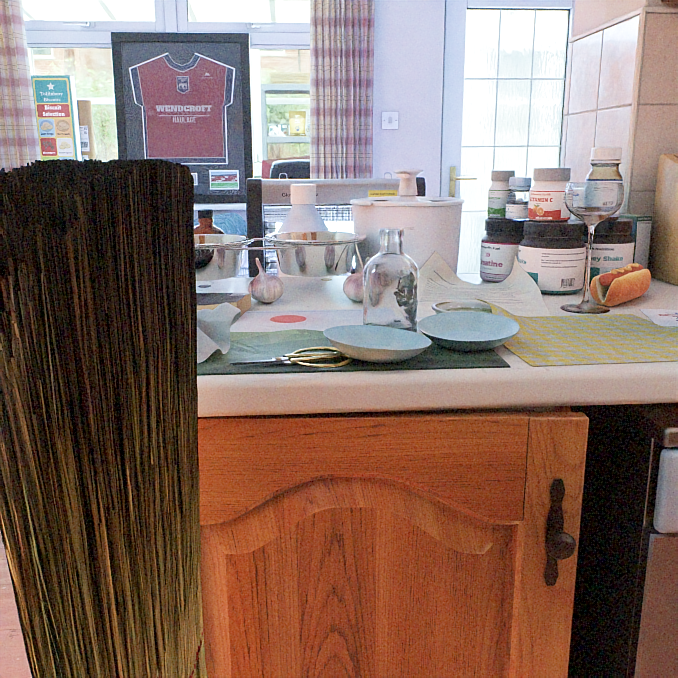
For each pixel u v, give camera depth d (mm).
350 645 799
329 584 781
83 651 397
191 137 3757
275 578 779
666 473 768
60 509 367
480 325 873
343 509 759
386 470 746
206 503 756
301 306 1071
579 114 1523
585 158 1497
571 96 1563
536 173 1159
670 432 759
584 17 1504
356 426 734
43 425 349
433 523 765
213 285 1255
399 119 3696
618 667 881
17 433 339
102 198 378
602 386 742
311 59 3472
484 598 785
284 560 774
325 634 796
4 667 1635
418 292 1171
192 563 590
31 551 367
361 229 1240
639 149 1303
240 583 781
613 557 888
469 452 740
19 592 376
